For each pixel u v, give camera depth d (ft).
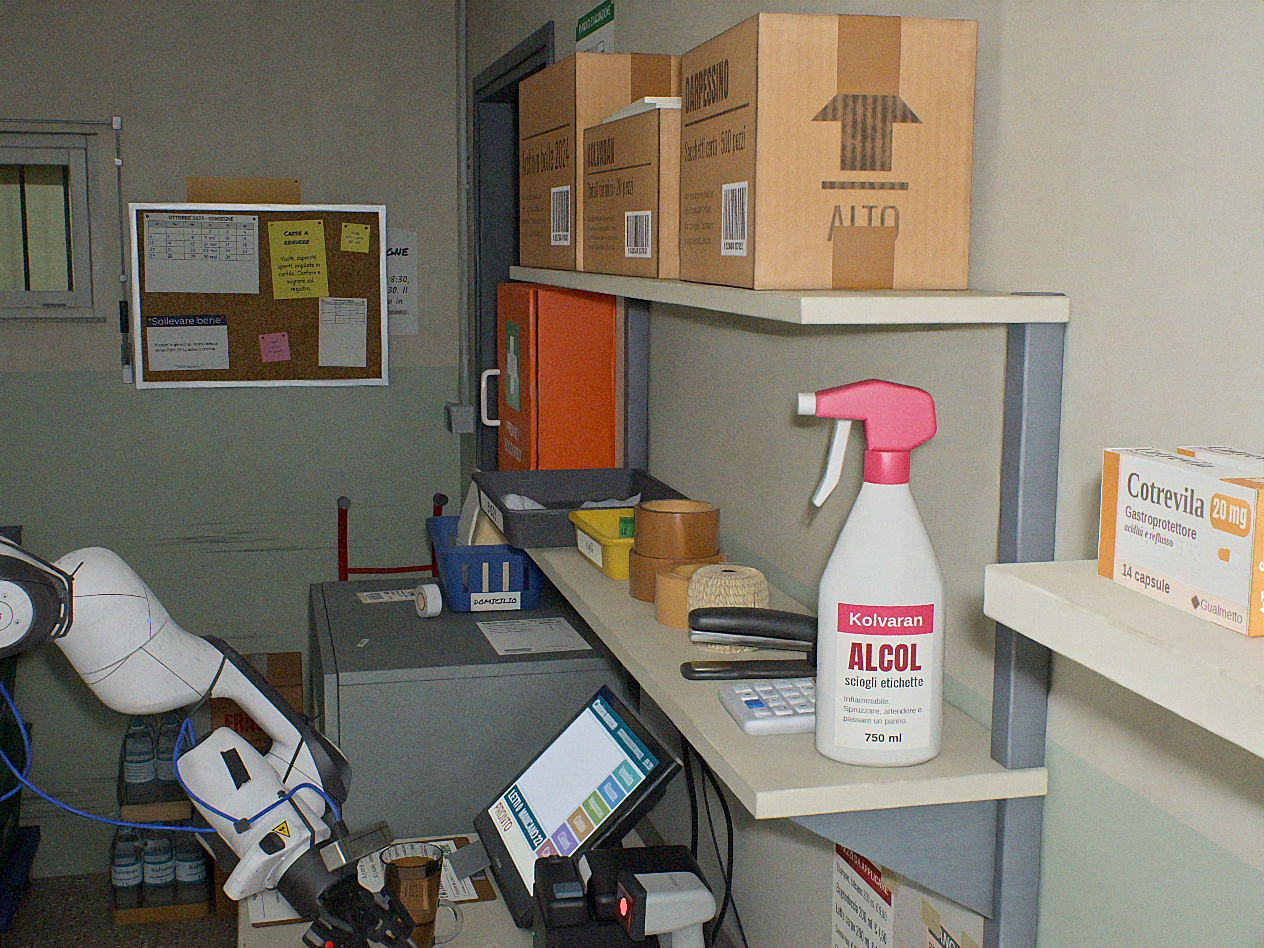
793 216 3.756
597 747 6.969
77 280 13.775
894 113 3.765
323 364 14.143
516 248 12.940
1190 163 3.058
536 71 10.386
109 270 13.646
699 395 6.545
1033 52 3.660
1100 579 2.046
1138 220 3.245
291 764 5.712
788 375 5.431
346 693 7.509
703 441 6.505
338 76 13.860
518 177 12.859
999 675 3.680
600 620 5.083
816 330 5.144
